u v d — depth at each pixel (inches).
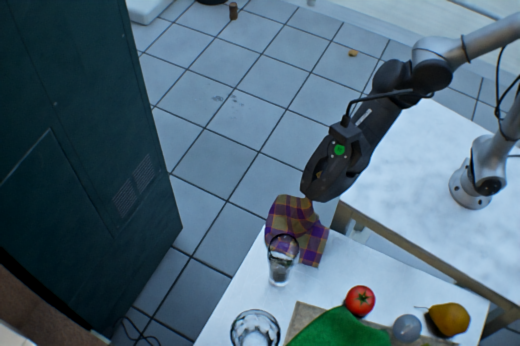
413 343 32.01
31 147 34.24
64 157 38.79
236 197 80.16
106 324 60.67
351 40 103.99
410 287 34.70
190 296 70.01
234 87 94.51
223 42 102.16
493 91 97.05
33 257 39.63
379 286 34.74
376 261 35.91
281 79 96.17
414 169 39.50
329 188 30.11
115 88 41.88
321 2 111.62
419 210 37.23
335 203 80.07
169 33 103.59
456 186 37.92
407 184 38.61
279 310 33.53
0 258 53.89
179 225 72.23
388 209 37.22
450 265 34.62
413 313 33.51
